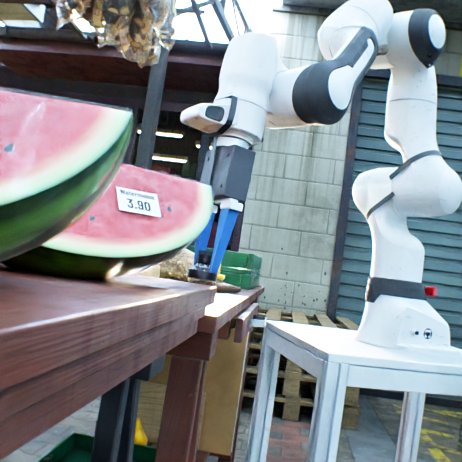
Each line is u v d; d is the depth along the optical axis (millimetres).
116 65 4302
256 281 2053
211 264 847
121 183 537
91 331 267
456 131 4468
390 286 1167
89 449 1468
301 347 1113
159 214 531
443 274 4404
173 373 853
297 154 4559
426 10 1107
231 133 871
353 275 4489
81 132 309
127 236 497
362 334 1191
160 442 832
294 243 4498
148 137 2666
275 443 2837
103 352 320
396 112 1208
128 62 4195
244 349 1849
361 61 945
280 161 4571
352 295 4454
